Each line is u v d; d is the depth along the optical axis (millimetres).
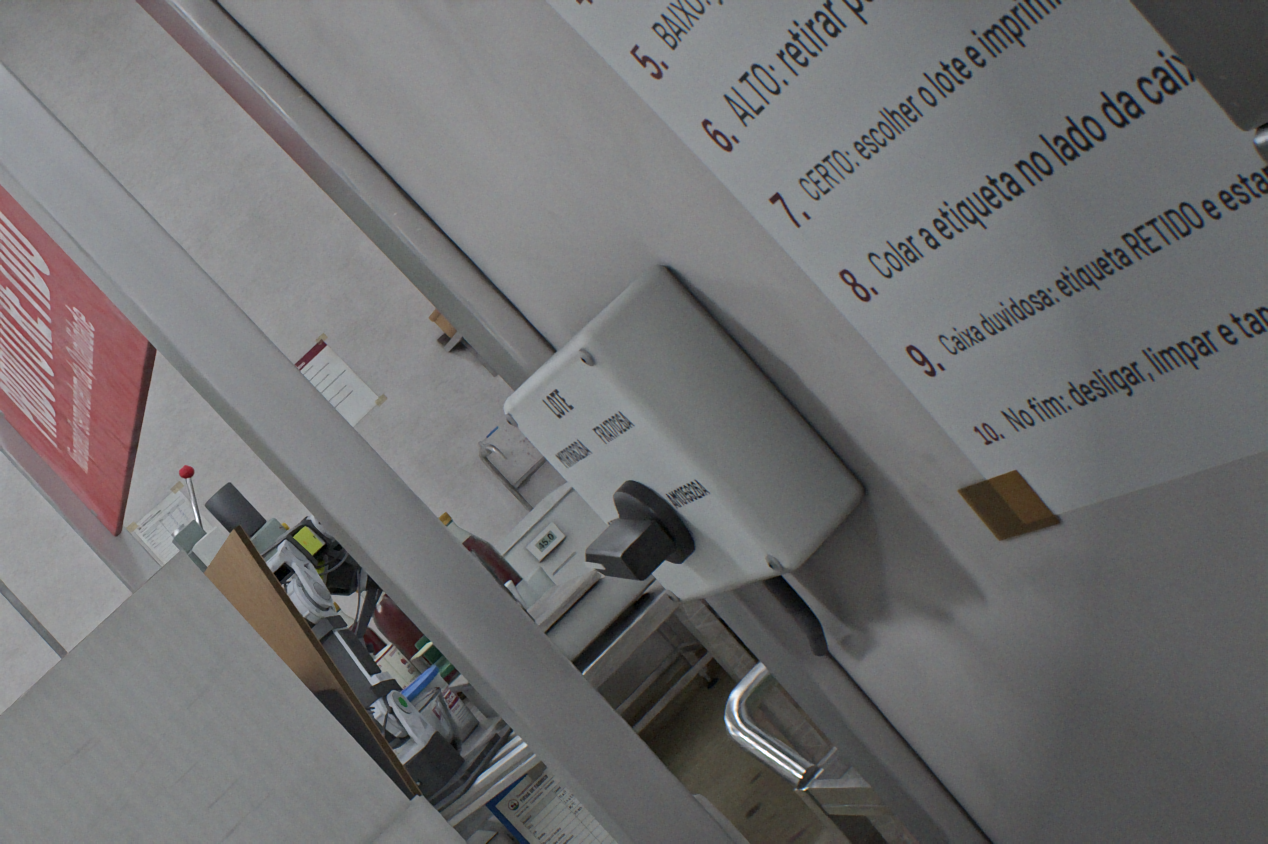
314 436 762
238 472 6896
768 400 541
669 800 750
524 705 752
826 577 616
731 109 450
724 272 519
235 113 7077
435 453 6944
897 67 378
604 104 504
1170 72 304
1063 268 378
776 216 470
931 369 459
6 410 1580
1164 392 376
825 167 433
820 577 620
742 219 488
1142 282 357
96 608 6804
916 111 384
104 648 804
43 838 795
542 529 6255
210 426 6913
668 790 750
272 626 896
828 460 540
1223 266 329
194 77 7088
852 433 525
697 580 606
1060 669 514
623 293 546
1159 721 482
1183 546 412
